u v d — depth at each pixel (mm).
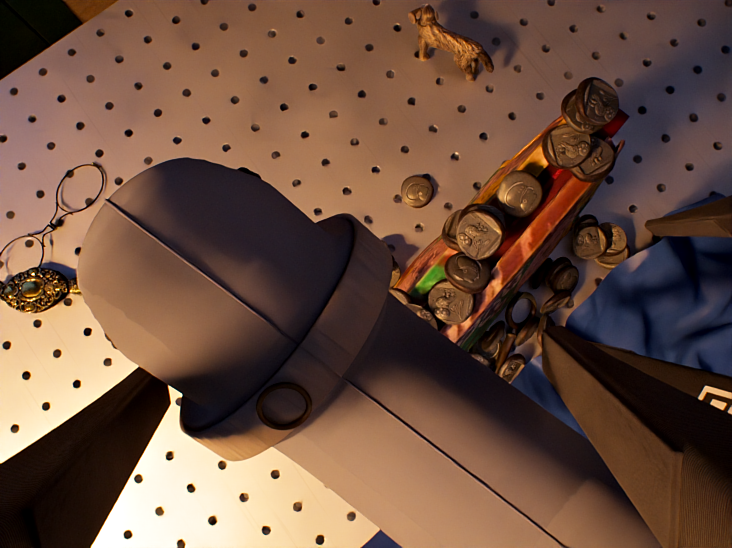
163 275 87
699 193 426
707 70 438
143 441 113
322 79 444
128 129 444
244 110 443
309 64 446
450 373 114
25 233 435
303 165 436
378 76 444
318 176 435
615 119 304
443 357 117
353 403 109
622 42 442
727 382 240
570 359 111
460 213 296
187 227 87
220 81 446
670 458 76
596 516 102
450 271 291
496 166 433
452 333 296
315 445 111
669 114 434
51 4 985
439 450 108
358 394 109
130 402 109
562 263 407
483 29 446
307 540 403
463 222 288
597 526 100
